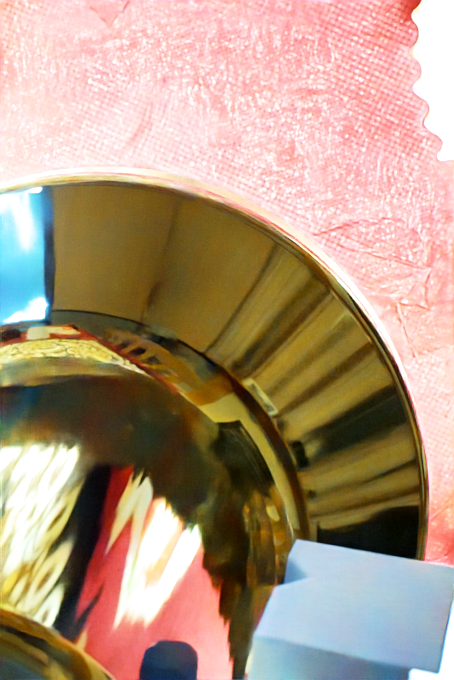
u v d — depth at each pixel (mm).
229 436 125
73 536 90
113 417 113
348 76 301
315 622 85
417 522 136
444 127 264
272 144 308
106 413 113
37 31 308
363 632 84
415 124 302
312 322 132
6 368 126
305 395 130
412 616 86
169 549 97
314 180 309
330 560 93
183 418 121
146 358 127
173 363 127
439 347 315
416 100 301
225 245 132
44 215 135
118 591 86
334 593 88
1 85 313
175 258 132
